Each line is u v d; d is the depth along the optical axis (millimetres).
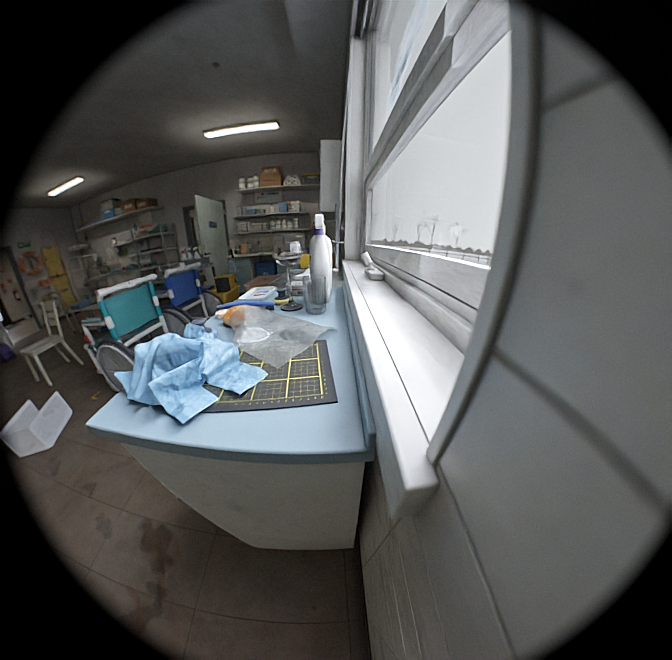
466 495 71
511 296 56
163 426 186
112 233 3170
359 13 439
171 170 2893
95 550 340
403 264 467
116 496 575
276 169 3091
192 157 2631
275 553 576
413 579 109
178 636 234
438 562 81
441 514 88
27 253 1711
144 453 205
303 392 264
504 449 54
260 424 213
